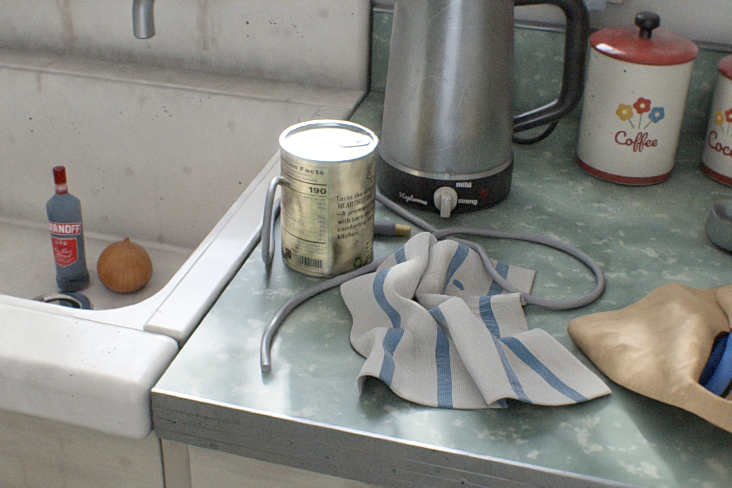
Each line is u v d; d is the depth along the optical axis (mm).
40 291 1220
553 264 896
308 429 702
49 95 1269
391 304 779
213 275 853
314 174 818
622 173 1027
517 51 1167
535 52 1161
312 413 711
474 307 821
